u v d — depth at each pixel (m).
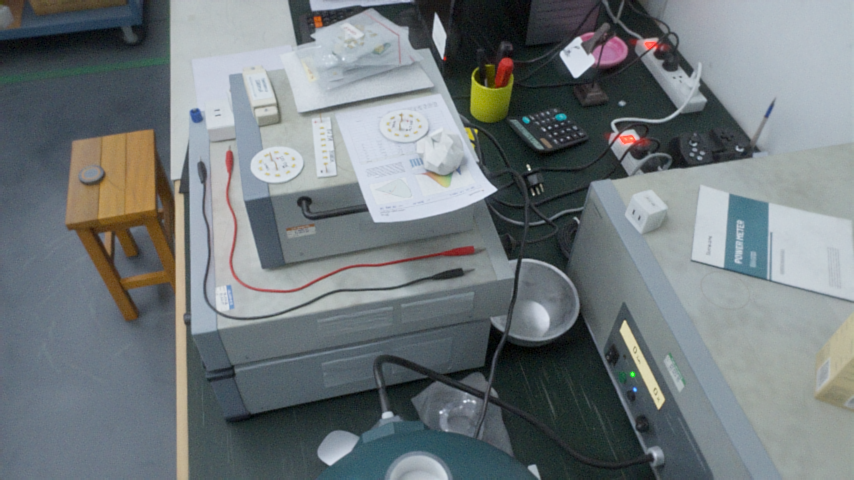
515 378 1.095
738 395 0.810
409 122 0.902
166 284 2.134
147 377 1.925
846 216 0.999
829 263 0.936
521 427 1.041
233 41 1.679
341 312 0.895
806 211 0.998
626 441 1.029
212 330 0.861
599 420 1.050
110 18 2.796
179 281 1.215
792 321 0.879
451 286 0.911
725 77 1.563
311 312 0.882
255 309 0.883
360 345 0.968
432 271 0.927
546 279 1.176
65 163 2.477
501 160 1.422
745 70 1.492
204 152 1.072
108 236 1.963
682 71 1.579
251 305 0.887
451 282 0.915
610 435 1.035
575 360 1.118
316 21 1.697
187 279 1.214
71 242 2.239
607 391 1.082
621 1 1.826
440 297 0.919
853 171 1.060
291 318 0.880
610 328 1.057
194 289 0.901
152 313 2.064
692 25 1.652
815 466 0.756
